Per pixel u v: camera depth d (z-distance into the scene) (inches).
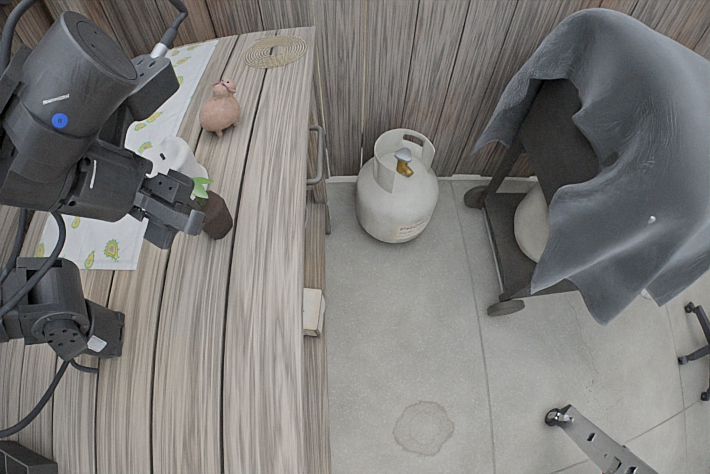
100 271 13.26
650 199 16.58
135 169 7.74
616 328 43.89
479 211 54.34
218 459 9.85
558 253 25.72
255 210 14.81
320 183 39.49
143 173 7.82
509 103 28.09
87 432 9.63
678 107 12.51
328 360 43.27
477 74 36.10
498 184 45.03
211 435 10.27
